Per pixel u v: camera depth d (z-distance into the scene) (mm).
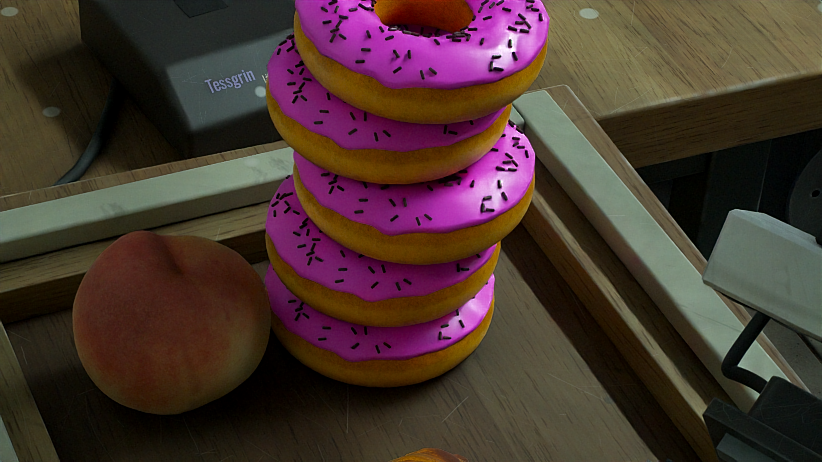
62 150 1105
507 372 891
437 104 772
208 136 1084
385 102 773
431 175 806
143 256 825
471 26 795
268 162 949
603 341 910
